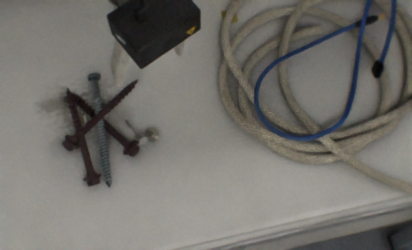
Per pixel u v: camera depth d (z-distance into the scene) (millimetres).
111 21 508
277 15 746
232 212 666
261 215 666
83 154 663
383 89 714
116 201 666
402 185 670
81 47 731
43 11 746
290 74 727
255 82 722
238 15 753
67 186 671
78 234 653
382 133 685
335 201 674
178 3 513
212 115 705
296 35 734
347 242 1362
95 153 685
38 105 703
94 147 687
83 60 725
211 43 738
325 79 726
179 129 698
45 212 660
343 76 728
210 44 738
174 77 721
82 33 737
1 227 653
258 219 664
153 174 678
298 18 732
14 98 705
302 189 677
